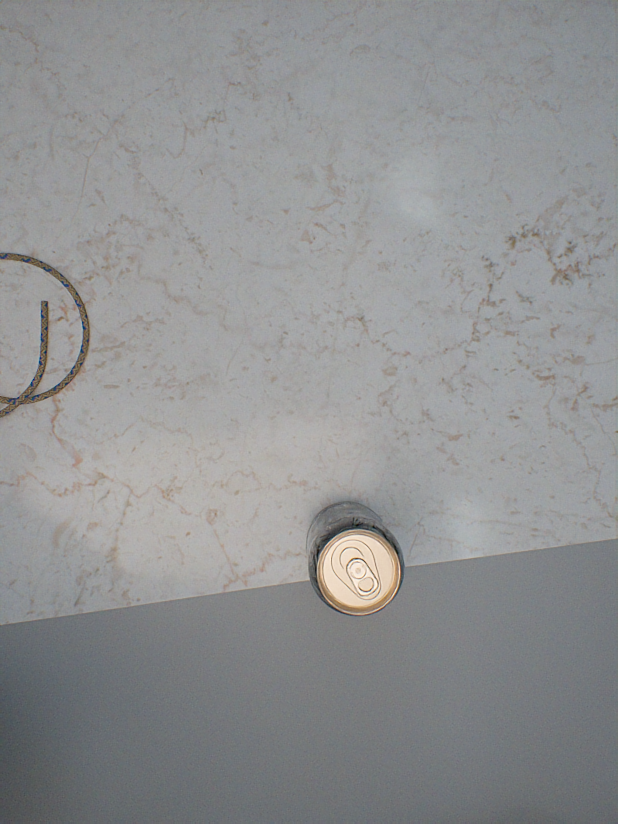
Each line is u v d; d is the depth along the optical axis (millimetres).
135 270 573
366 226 573
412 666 559
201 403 568
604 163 574
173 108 578
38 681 560
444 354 568
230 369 569
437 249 572
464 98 577
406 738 556
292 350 569
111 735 557
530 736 556
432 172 575
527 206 573
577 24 580
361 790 555
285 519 563
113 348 570
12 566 563
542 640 559
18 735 558
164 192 575
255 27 581
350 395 567
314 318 570
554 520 562
